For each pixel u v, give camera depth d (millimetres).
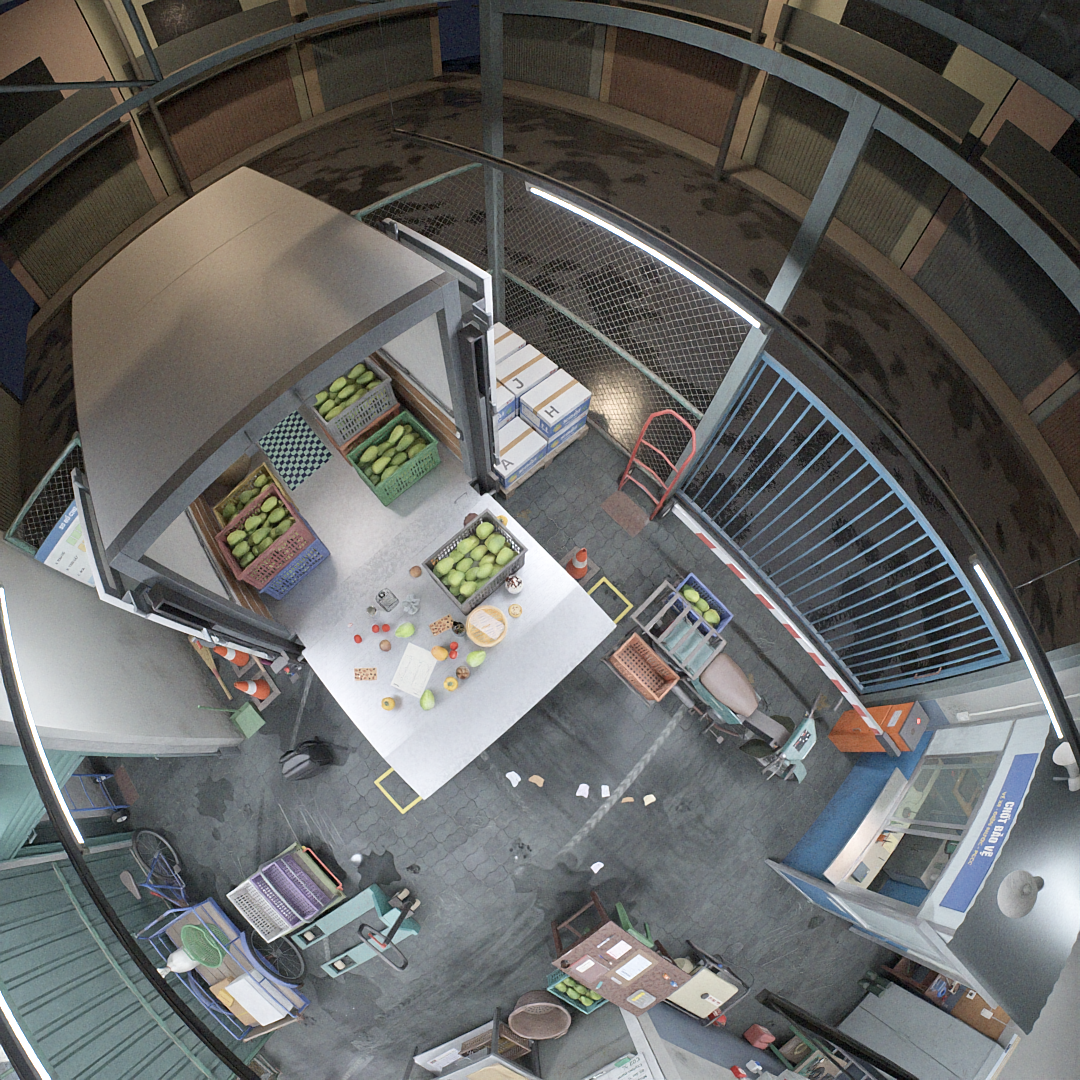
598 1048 1911
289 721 3492
